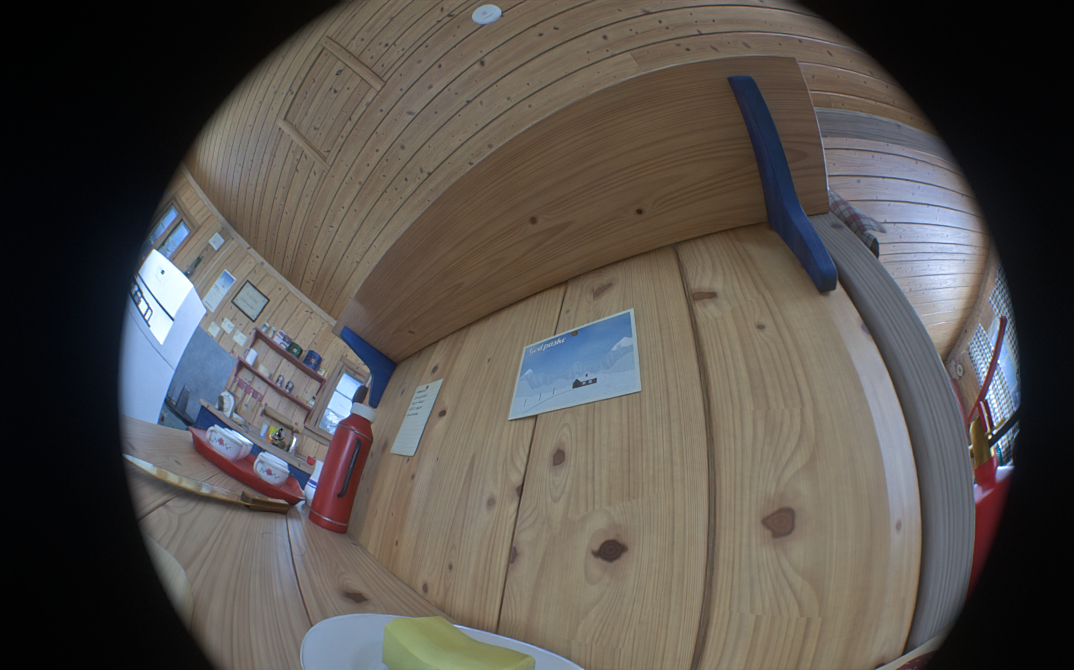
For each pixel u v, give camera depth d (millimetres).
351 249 1367
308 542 210
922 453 70
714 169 206
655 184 240
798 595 91
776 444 147
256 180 603
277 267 1407
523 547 208
